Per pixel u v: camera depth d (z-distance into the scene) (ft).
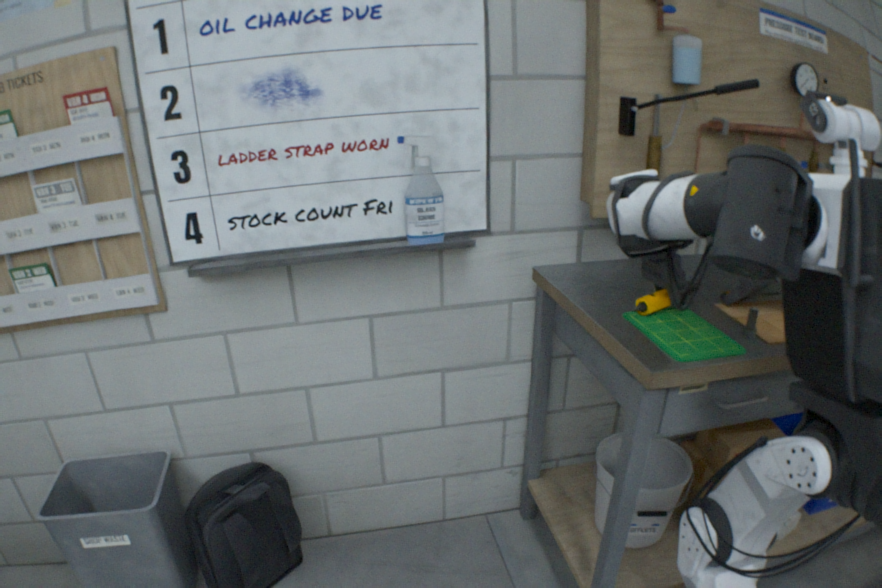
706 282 4.503
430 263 4.891
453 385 5.523
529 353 5.461
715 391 3.508
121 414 5.186
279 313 4.930
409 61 4.035
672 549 4.923
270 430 5.489
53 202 4.066
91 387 5.005
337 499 6.008
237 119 4.074
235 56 3.851
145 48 3.717
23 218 4.085
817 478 2.309
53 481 4.953
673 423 3.583
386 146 4.325
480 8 3.896
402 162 4.401
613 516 3.998
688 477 4.595
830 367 2.143
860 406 2.163
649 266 3.905
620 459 3.817
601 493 4.987
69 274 4.444
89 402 5.074
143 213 4.310
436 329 5.208
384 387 5.426
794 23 3.710
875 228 1.767
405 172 4.442
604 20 3.670
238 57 3.858
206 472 5.624
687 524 3.425
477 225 4.732
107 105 3.794
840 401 2.251
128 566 4.920
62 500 5.019
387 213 4.584
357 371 5.305
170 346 4.932
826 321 2.097
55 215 4.122
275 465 5.693
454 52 4.039
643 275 4.038
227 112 4.038
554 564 5.671
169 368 5.031
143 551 4.842
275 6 3.718
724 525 3.203
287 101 4.063
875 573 4.787
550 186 4.694
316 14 3.786
